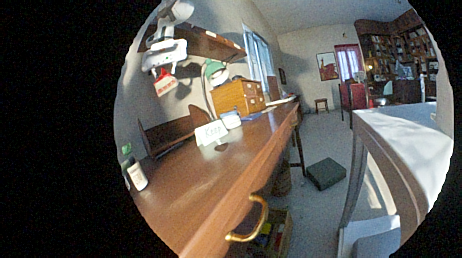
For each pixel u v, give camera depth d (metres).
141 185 0.058
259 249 0.393
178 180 0.110
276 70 2.720
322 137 1.843
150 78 0.273
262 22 2.051
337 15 2.311
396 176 0.073
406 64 2.286
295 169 1.193
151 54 0.157
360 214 0.489
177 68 0.442
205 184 0.106
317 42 3.232
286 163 0.948
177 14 0.136
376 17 1.911
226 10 0.827
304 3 1.836
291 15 2.338
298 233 0.497
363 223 0.340
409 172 0.051
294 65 3.637
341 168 0.884
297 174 1.104
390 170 0.088
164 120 0.374
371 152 0.154
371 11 1.692
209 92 0.683
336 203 0.655
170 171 0.134
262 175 0.241
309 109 3.823
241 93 0.642
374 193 0.593
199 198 0.082
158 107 0.339
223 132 0.329
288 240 0.424
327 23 2.837
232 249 0.088
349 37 2.903
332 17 2.451
